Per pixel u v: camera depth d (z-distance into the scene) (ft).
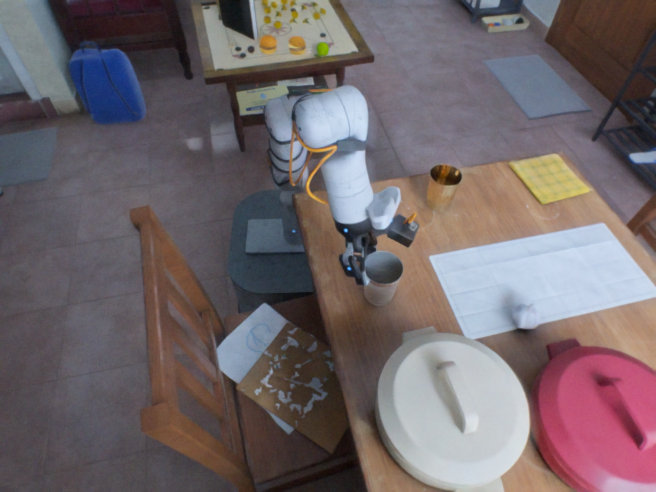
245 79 6.169
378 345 2.773
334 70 6.805
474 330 2.844
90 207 6.728
